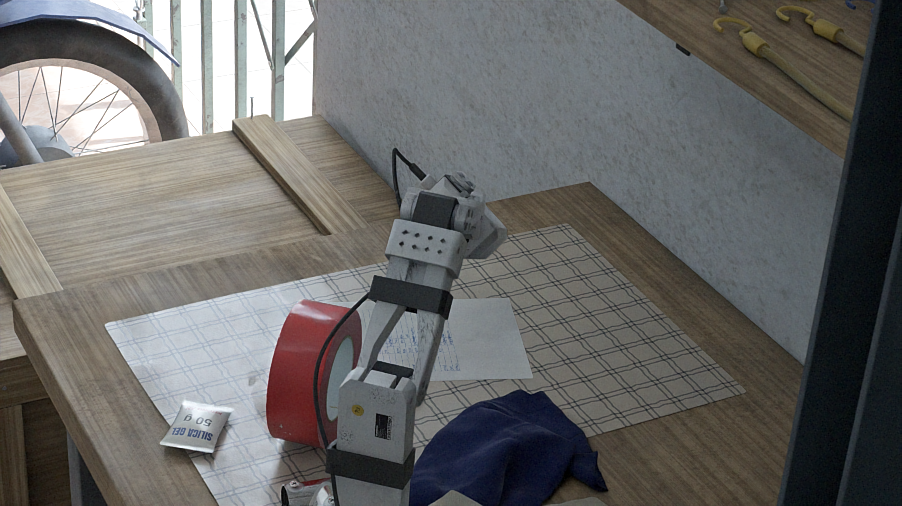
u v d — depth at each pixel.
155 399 1.665
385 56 2.556
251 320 1.791
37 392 2.203
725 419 1.693
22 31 2.942
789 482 0.527
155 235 2.434
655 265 1.935
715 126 1.844
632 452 1.639
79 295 1.815
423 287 1.300
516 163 2.257
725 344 1.806
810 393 0.511
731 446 1.656
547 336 1.798
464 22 2.311
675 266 1.935
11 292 2.275
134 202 2.509
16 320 1.797
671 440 1.659
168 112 3.133
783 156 1.748
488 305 1.841
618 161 2.032
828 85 1.317
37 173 2.566
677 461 1.631
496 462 1.568
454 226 1.314
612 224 2.008
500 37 2.230
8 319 2.234
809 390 0.510
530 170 2.227
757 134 1.780
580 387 1.724
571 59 2.082
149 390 1.677
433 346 1.294
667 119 1.923
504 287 1.875
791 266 1.772
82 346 1.736
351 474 1.293
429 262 1.298
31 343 1.752
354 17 2.628
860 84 0.460
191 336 1.760
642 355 1.778
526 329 1.807
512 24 2.195
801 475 0.528
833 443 0.528
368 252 1.923
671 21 1.415
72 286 2.309
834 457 0.531
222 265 1.882
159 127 3.144
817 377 0.509
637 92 1.967
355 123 2.703
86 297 1.813
